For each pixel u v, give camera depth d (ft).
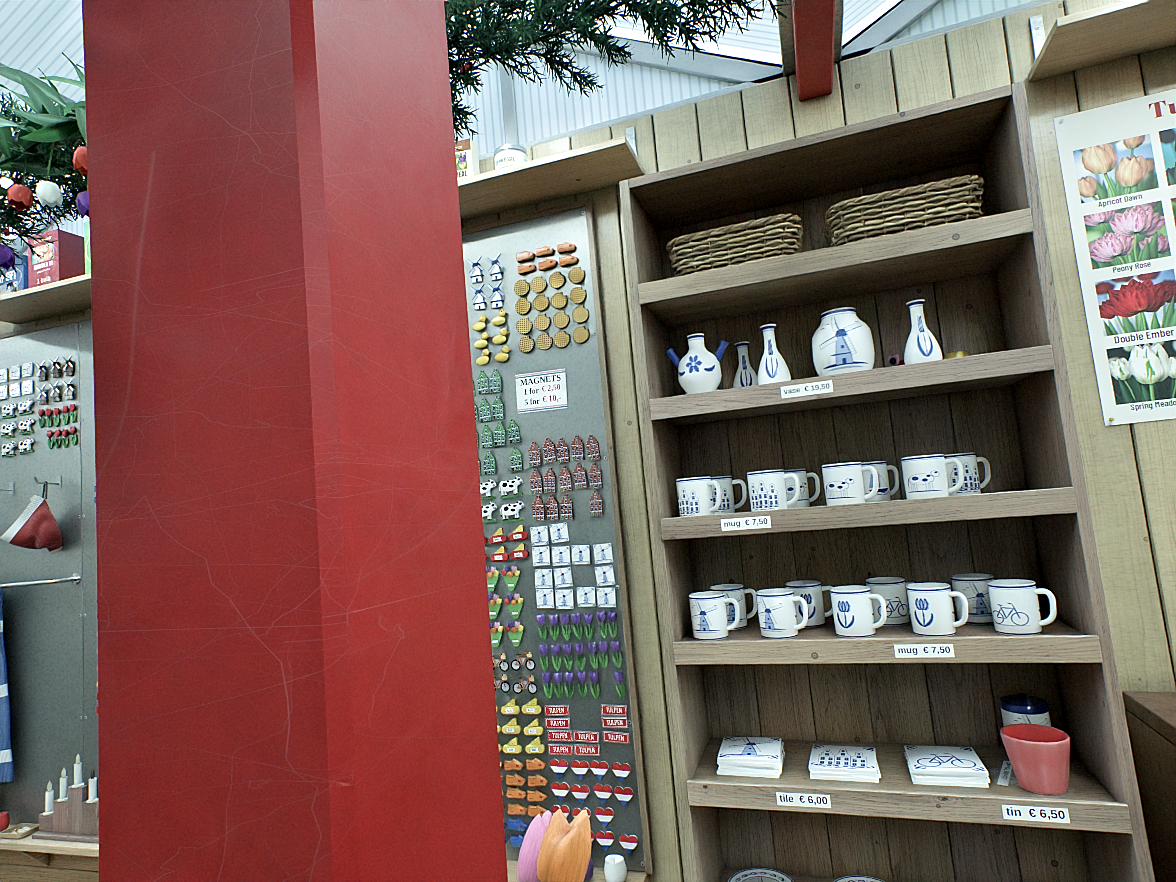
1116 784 4.018
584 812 1.886
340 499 0.688
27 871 7.870
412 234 0.875
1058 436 4.213
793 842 5.327
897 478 5.084
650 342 5.193
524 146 6.645
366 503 0.724
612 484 5.978
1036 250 4.229
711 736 5.572
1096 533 4.893
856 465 4.687
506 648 6.216
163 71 0.780
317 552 0.673
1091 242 5.009
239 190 0.735
